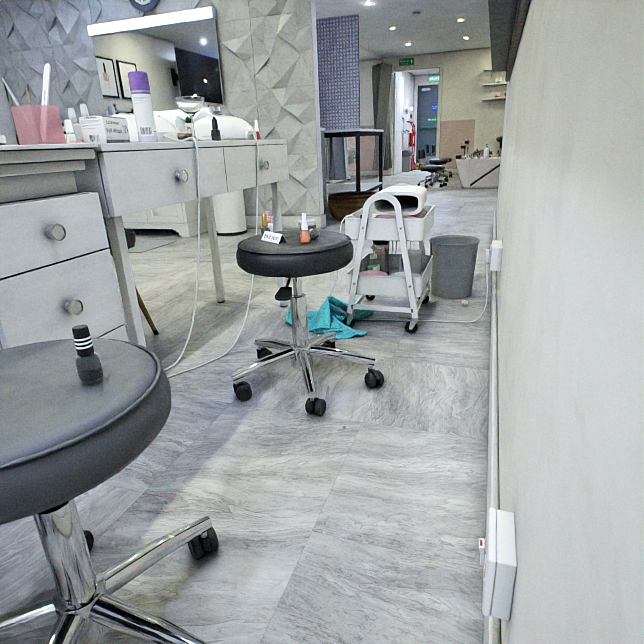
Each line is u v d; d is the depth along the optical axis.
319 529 0.976
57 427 0.489
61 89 4.735
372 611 0.801
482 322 2.016
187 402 1.489
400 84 10.404
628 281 0.202
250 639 0.765
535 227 0.615
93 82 4.607
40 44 4.638
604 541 0.206
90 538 0.944
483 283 2.547
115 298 1.200
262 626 0.784
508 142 2.134
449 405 1.404
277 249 1.283
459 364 1.654
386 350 1.791
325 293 2.503
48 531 0.635
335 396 1.484
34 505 0.465
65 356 0.655
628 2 0.239
